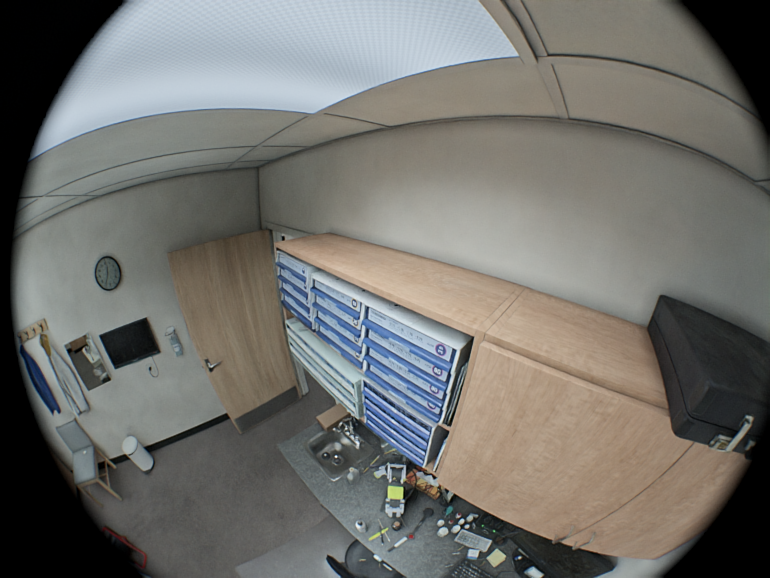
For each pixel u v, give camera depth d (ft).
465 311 1.660
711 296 0.860
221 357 5.696
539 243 1.956
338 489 3.547
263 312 6.687
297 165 4.377
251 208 6.294
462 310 1.673
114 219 3.028
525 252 2.067
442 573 1.946
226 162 4.121
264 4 0.358
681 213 0.990
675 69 0.252
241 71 0.799
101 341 2.894
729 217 0.605
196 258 4.679
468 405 1.556
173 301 4.969
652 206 1.176
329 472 4.253
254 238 5.933
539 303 1.801
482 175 2.140
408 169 2.686
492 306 1.740
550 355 1.181
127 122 0.662
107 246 2.994
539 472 1.240
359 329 2.361
